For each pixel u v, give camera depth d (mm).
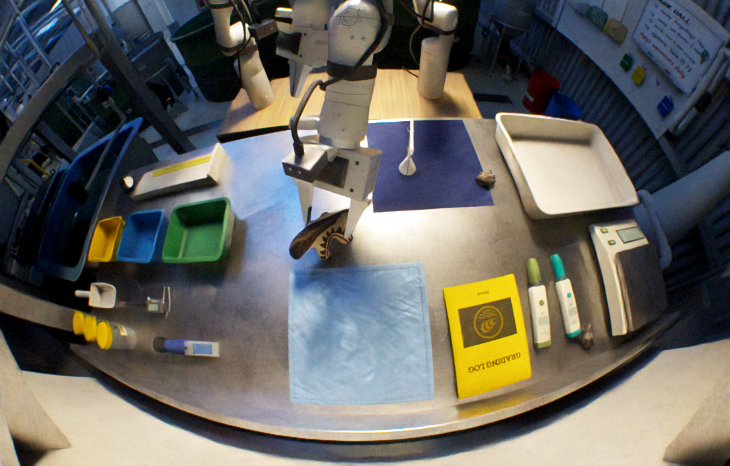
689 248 550
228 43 519
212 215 527
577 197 477
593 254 415
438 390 352
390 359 383
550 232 452
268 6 1550
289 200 535
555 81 1571
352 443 643
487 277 429
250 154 610
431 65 624
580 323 358
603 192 475
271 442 377
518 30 1520
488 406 291
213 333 419
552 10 1326
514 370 336
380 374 374
